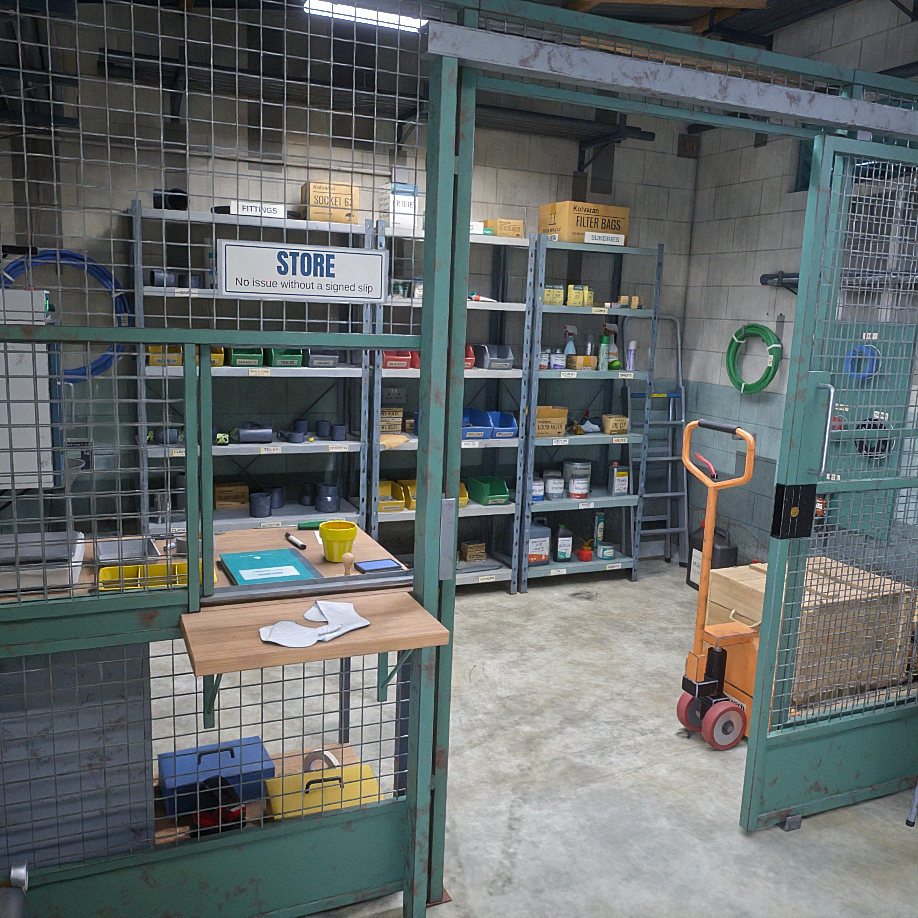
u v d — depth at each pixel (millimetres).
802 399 2433
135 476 4330
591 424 5151
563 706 3517
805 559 2640
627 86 2019
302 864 2150
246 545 2457
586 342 5136
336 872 2194
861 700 3356
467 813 2742
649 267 5383
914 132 2403
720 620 3535
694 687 3184
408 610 1984
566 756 3120
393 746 3140
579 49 1952
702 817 2773
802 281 2384
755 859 2568
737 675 3287
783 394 4790
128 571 2110
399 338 1992
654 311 4921
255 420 4568
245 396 4524
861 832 2728
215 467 4529
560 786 2921
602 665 3945
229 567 2190
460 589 4933
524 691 3641
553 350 5216
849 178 2435
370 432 4717
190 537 1883
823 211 2340
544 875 2455
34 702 1921
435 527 2023
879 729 2861
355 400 4755
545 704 3528
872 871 2534
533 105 4876
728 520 5239
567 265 5149
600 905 2340
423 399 1995
